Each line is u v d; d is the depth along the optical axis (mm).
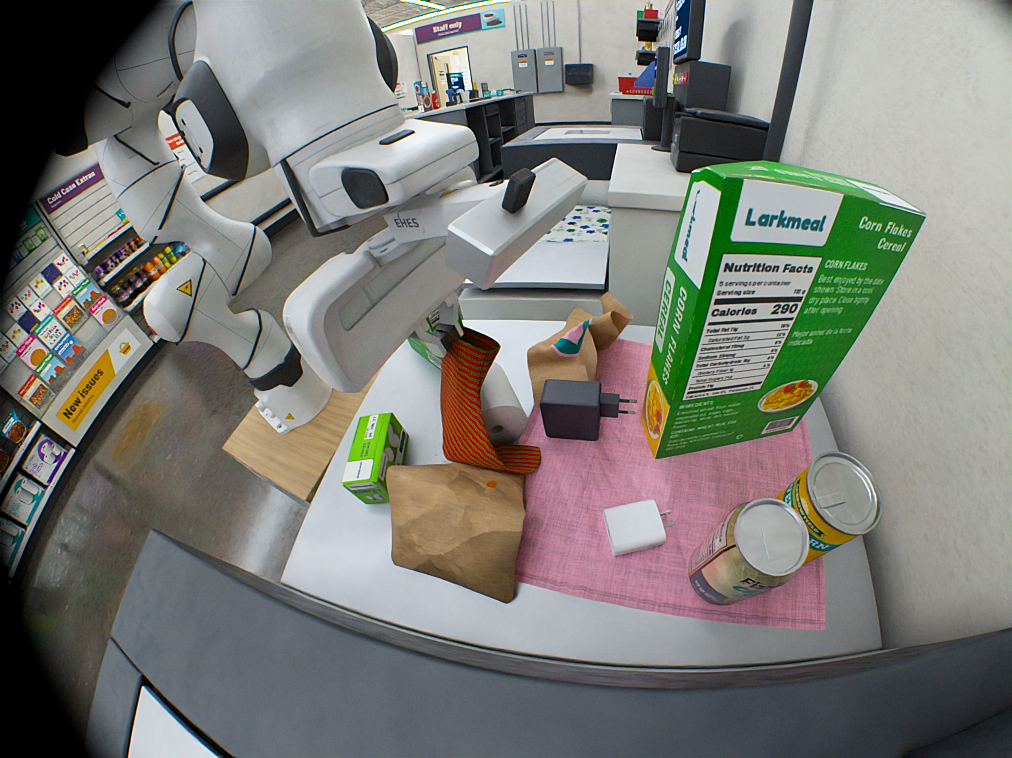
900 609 249
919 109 190
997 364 170
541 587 299
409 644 158
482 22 4159
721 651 259
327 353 173
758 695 124
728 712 121
